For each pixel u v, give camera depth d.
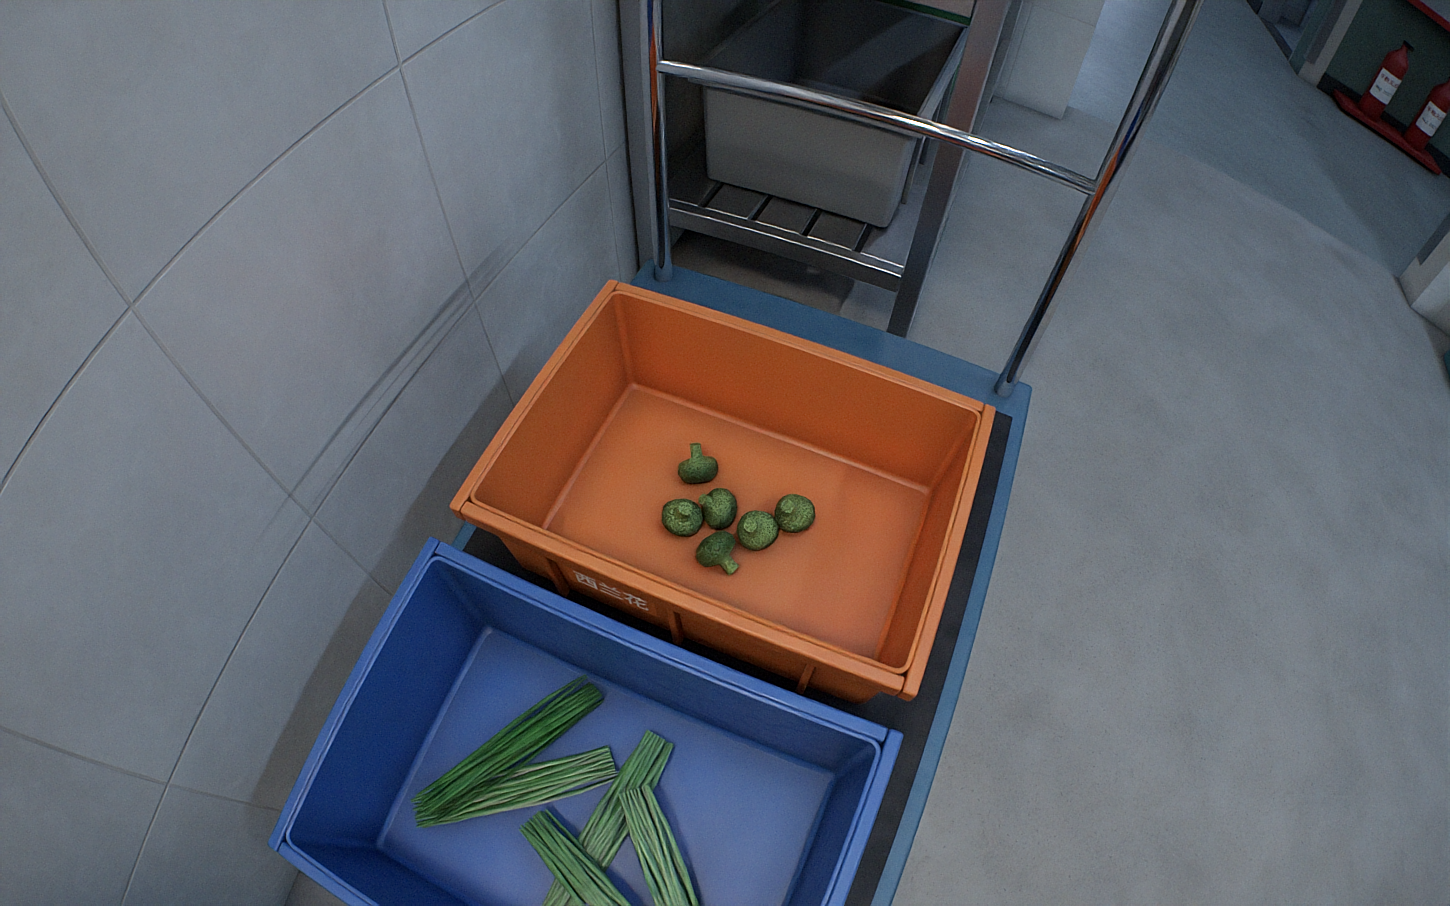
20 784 0.265
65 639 0.310
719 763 0.613
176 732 0.439
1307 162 1.787
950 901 0.723
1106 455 1.049
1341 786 0.795
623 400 0.798
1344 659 0.900
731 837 0.581
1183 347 1.197
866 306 1.158
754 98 0.839
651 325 0.714
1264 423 1.126
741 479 0.759
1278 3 2.746
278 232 0.414
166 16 0.231
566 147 0.750
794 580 0.707
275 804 0.599
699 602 0.535
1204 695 0.863
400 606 0.512
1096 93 1.728
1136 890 0.730
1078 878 0.738
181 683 0.440
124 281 0.296
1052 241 1.307
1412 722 0.847
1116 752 0.819
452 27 0.480
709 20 0.930
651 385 0.802
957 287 1.204
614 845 0.552
